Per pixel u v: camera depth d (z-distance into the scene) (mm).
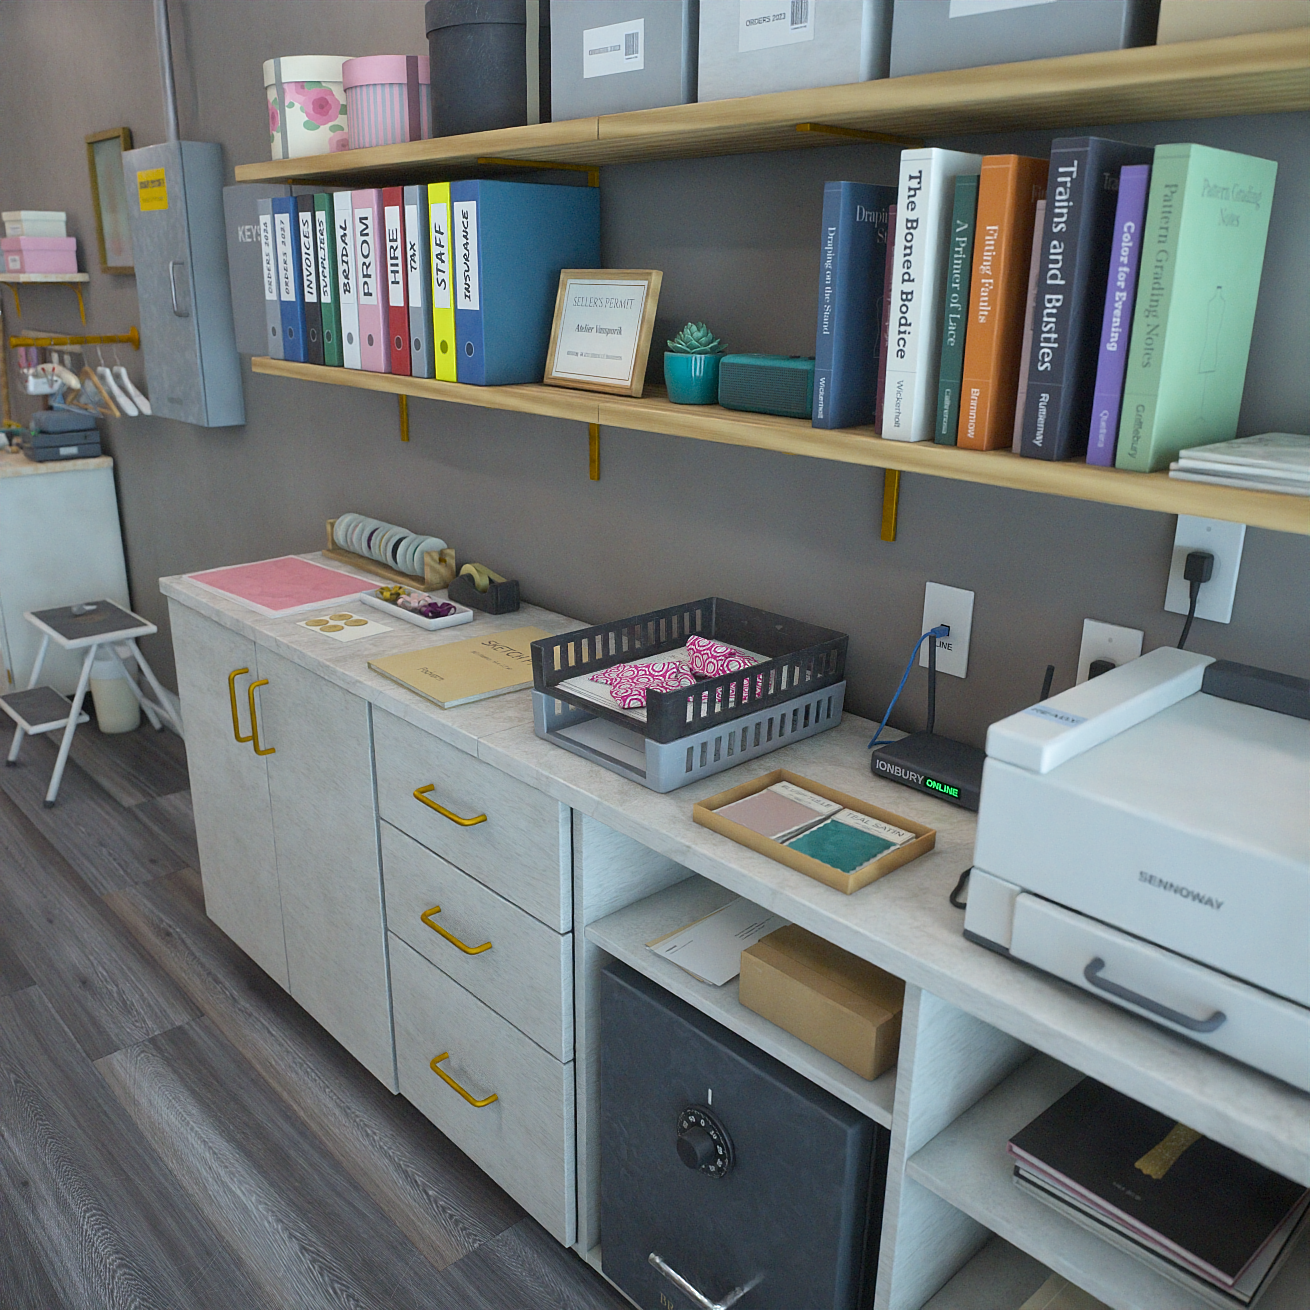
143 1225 1812
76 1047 2228
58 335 3818
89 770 3460
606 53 1423
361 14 2187
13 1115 2044
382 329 1911
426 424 2307
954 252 1134
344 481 2603
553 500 2054
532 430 2058
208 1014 2335
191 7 2692
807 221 1530
